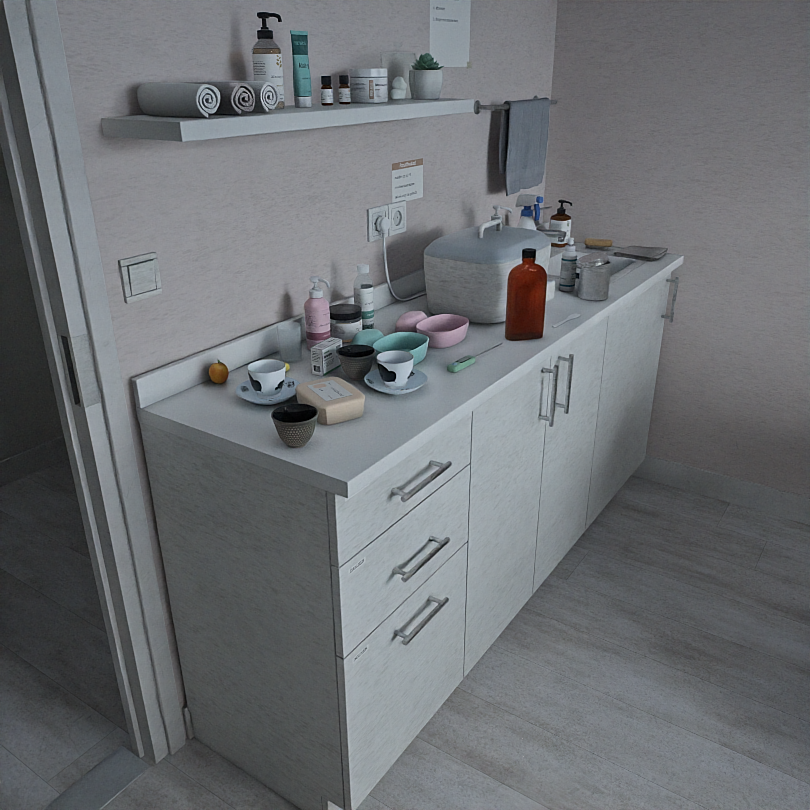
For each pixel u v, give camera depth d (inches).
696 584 92.56
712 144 95.00
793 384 99.50
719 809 64.69
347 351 62.71
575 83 101.87
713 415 107.03
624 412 99.31
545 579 93.62
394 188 79.09
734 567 95.63
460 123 86.84
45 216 48.70
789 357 98.62
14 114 46.76
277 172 64.70
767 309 98.10
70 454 56.92
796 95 88.18
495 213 90.48
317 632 54.34
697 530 103.23
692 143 96.27
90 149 50.11
